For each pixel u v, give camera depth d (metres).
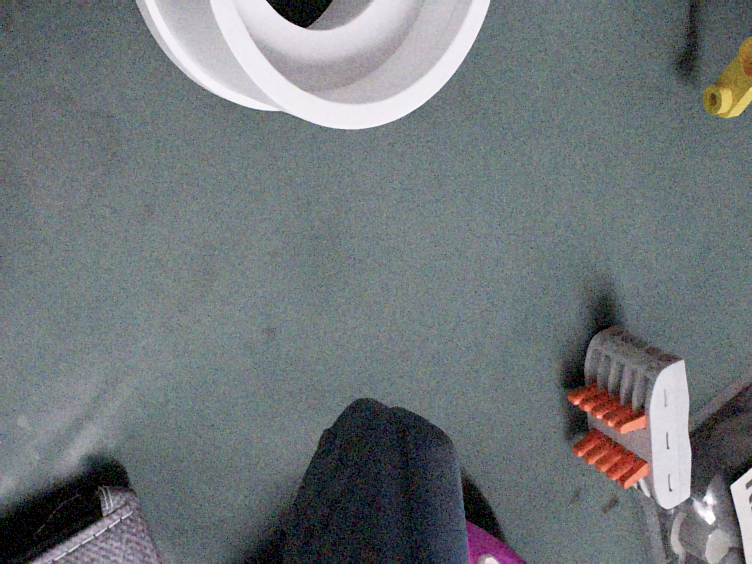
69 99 0.202
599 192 0.278
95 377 0.219
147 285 0.220
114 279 0.216
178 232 0.220
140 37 0.206
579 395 0.283
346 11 0.214
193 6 0.175
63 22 0.198
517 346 0.276
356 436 0.090
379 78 0.197
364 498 0.083
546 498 0.296
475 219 0.259
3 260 0.203
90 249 0.212
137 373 0.223
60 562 0.209
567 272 0.279
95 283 0.214
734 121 0.297
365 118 0.184
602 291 0.287
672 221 0.294
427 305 0.258
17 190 0.202
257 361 0.238
